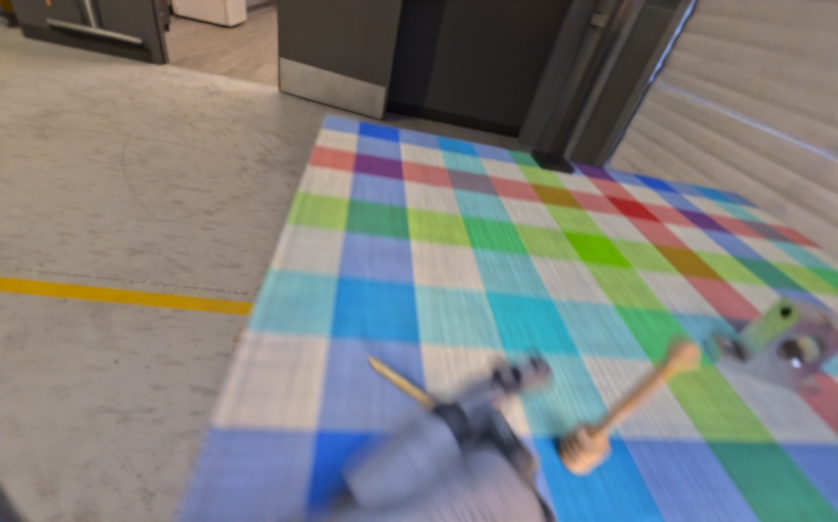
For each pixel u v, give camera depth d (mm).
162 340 1060
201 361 1036
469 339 284
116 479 786
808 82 1093
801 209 1065
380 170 485
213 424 197
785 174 1114
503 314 315
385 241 362
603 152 1930
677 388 291
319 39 2706
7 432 809
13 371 909
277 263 304
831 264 569
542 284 362
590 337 316
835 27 1045
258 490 178
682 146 1488
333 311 277
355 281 308
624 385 281
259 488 178
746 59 1285
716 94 1380
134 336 1051
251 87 2939
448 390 244
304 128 2515
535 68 3060
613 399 268
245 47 3892
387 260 339
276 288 282
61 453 801
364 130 588
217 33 4111
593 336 318
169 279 1240
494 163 598
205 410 935
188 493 171
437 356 265
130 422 877
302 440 200
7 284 1093
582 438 208
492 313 313
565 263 402
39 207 1374
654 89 1678
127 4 2632
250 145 2142
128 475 796
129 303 1133
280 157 2105
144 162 1763
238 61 3430
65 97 2113
